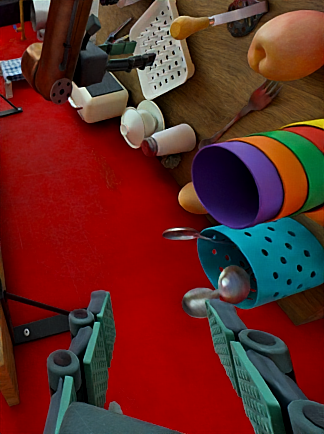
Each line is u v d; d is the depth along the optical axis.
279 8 0.359
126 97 0.757
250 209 0.279
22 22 1.411
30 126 0.887
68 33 0.392
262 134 0.264
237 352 0.104
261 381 0.089
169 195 0.611
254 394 0.090
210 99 0.496
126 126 0.651
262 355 0.103
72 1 0.376
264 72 0.332
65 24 0.393
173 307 0.453
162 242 0.536
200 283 0.472
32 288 0.513
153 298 0.467
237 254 0.440
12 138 0.857
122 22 0.752
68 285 0.506
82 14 0.387
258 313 0.428
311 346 0.390
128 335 0.435
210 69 0.485
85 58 0.501
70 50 0.413
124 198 0.625
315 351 0.385
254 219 0.262
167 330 0.432
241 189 0.298
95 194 0.647
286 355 0.100
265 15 0.378
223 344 0.123
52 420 0.087
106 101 0.752
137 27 0.666
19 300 0.372
